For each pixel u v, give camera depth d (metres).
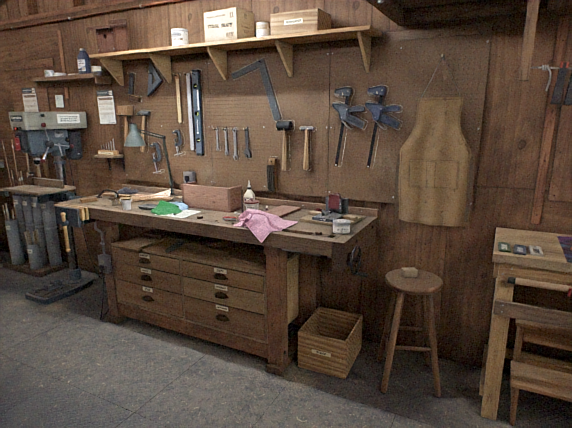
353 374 2.444
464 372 2.455
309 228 2.284
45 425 2.059
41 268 4.043
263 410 2.152
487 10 2.056
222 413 2.133
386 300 2.683
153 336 2.881
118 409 2.167
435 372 2.221
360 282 2.741
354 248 2.056
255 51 2.704
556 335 2.039
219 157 3.021
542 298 2.257
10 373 2.478
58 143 3.390
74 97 3.631
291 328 2.975
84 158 3.744
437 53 2.213
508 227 2.259
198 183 3.165
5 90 4.066
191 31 2.926
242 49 2.744
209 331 2.661
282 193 2.869
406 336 2.673
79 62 3.341
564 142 2.051
